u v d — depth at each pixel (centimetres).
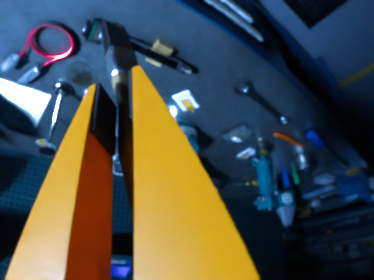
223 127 58.3
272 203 63.4
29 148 79.5
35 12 31.3
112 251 86.1
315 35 100.2
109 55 12.4
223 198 120.8
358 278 171.1
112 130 10.1
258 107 48.5
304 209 233.0
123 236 90.0
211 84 44.2
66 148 8.3
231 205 125.0
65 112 58.0
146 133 6.8
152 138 6.5
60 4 30.1
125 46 13.3
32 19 32.5
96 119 8.9
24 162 83.3
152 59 36.7
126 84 11.1
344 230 205.4
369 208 152.1
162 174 5.7
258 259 121.9
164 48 35.6
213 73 41.3
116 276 83.4
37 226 6.7
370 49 91.7
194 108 52.4
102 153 9.0
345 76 120.2
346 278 185.2
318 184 91.3
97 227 7.3
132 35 35.3
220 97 47.5
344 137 53.1
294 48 89.6
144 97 7.9
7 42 36.9
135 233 5.1
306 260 244.2
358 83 121.3
